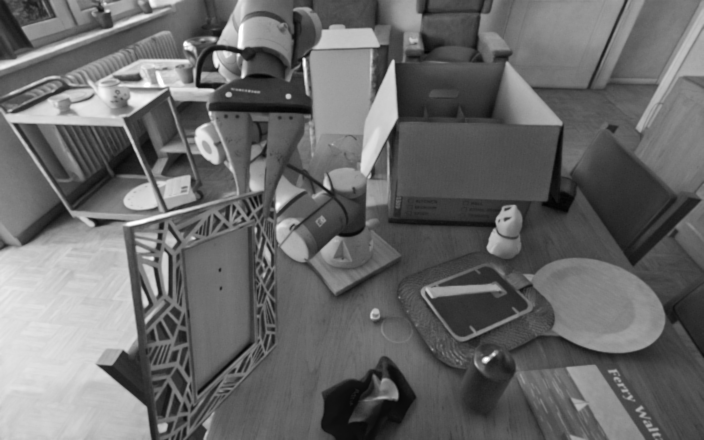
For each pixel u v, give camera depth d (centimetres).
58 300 172.0
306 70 194.9
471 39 308.7
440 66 109.2
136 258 24.0
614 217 97.2
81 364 146.0
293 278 80.9
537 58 357.6
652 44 353.9
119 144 253.2
